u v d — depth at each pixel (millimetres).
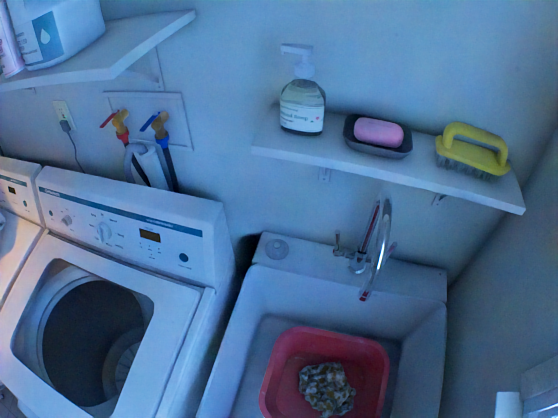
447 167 496
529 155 500
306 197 804
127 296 1083
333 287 866
